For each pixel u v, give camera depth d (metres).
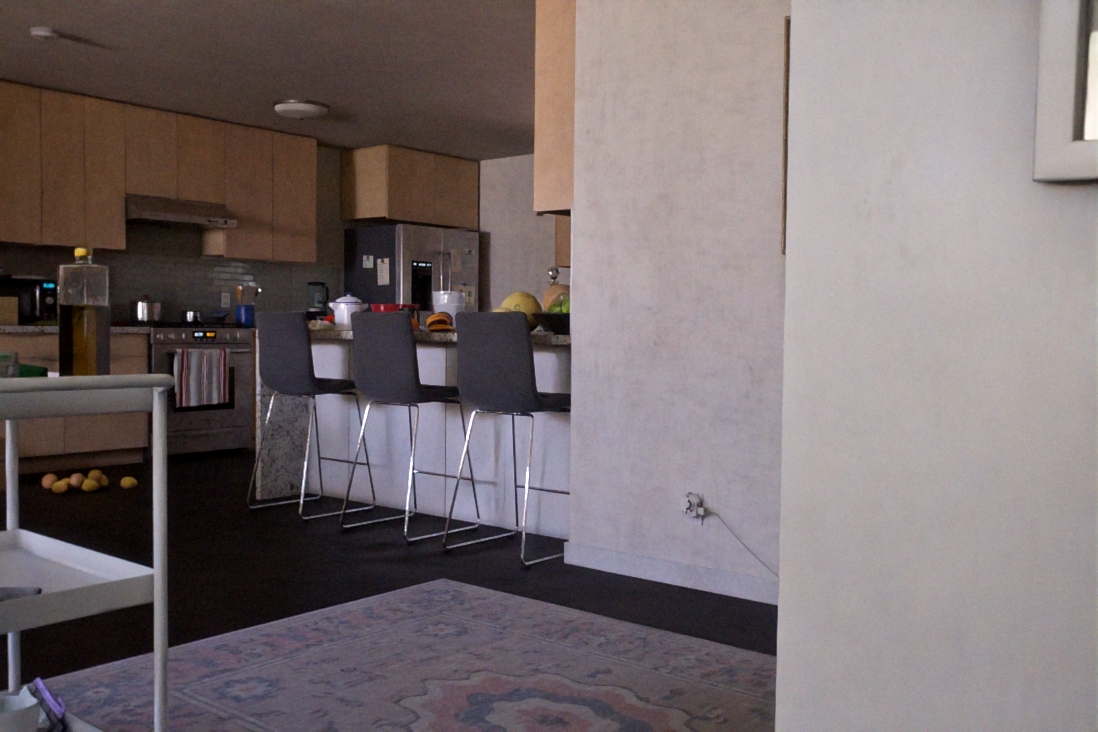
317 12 4.890
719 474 3.636
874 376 0.634
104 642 3.003
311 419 4.900
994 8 0.584
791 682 0.676
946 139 0.603
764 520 3.528
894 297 0.625
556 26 4.242
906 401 0.622
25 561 2.002
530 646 2.998
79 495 5.535
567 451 4.520
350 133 7.972
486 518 4.841
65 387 1.509
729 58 3.568
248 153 7.664
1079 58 0.537
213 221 7.280
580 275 4.007
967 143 0.596
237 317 7.484
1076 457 0.563
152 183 7.082
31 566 1.961
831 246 0.650
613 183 3.895
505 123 7.506
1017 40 0.577
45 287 6.417
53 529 4.623
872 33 0.630
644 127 3.800
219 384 7.076
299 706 2.506
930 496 0.615
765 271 3.502
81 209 6.706
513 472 4.725
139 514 5.009
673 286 3.737
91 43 5.483
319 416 5.616
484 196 9.189
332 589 3.635
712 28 3.608
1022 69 0.576
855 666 0.647
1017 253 0.580
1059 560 0.570
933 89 0.607
